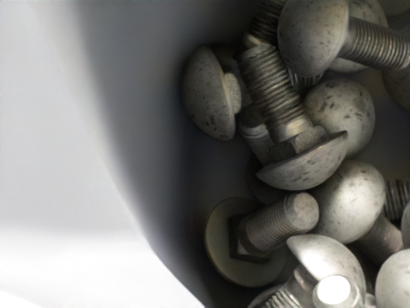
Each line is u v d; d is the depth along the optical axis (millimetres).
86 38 274
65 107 188
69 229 188
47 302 147
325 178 377
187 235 408
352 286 345
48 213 181
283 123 376
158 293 178
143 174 346
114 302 161
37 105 179
